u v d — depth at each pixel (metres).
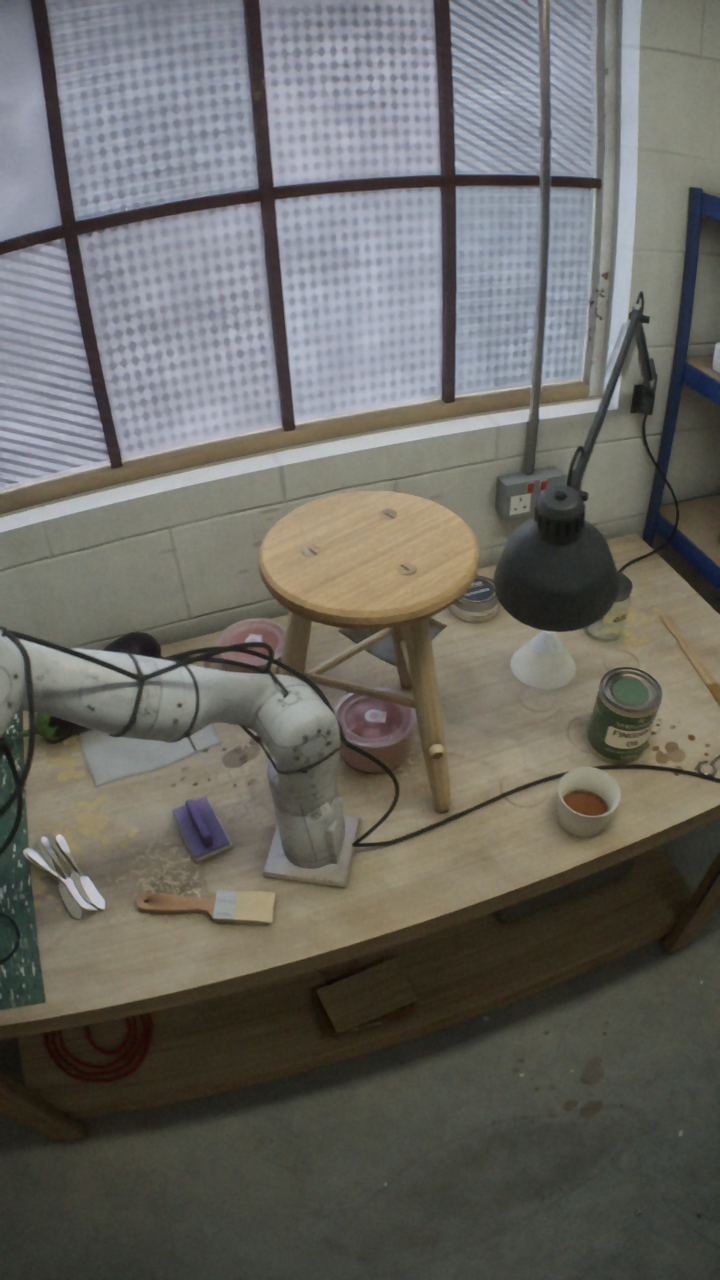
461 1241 1.287
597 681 1.415
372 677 1.456
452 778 1.266
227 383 1.364
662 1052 1.600
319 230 1.222
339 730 0.991
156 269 1.181
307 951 1.041
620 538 1.765
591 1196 1.335
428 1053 1.676
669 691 1.382
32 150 0.966
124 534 1.388
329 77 1.030
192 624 1.572
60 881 1.130
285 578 0.987
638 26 0.982
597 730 1.251
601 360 1.541
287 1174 1.445
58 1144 1.477
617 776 1.243
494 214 1.286
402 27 0.989
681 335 1.446
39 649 0.753
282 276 1.261
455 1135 1.503
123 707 0.773
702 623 1.522
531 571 1.024
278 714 0.936
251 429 1.441
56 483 1.355
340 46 0.992
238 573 1.528
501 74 1.087
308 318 1.329
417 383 1.485
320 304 1.317
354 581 0.975
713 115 1.127
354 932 1.061
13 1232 1.281
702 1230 1.220
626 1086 1.546
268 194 1.134
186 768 1.309
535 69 1.091
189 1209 1.367
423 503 1.107
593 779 1.185
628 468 1.670
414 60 1.039
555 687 1.407
